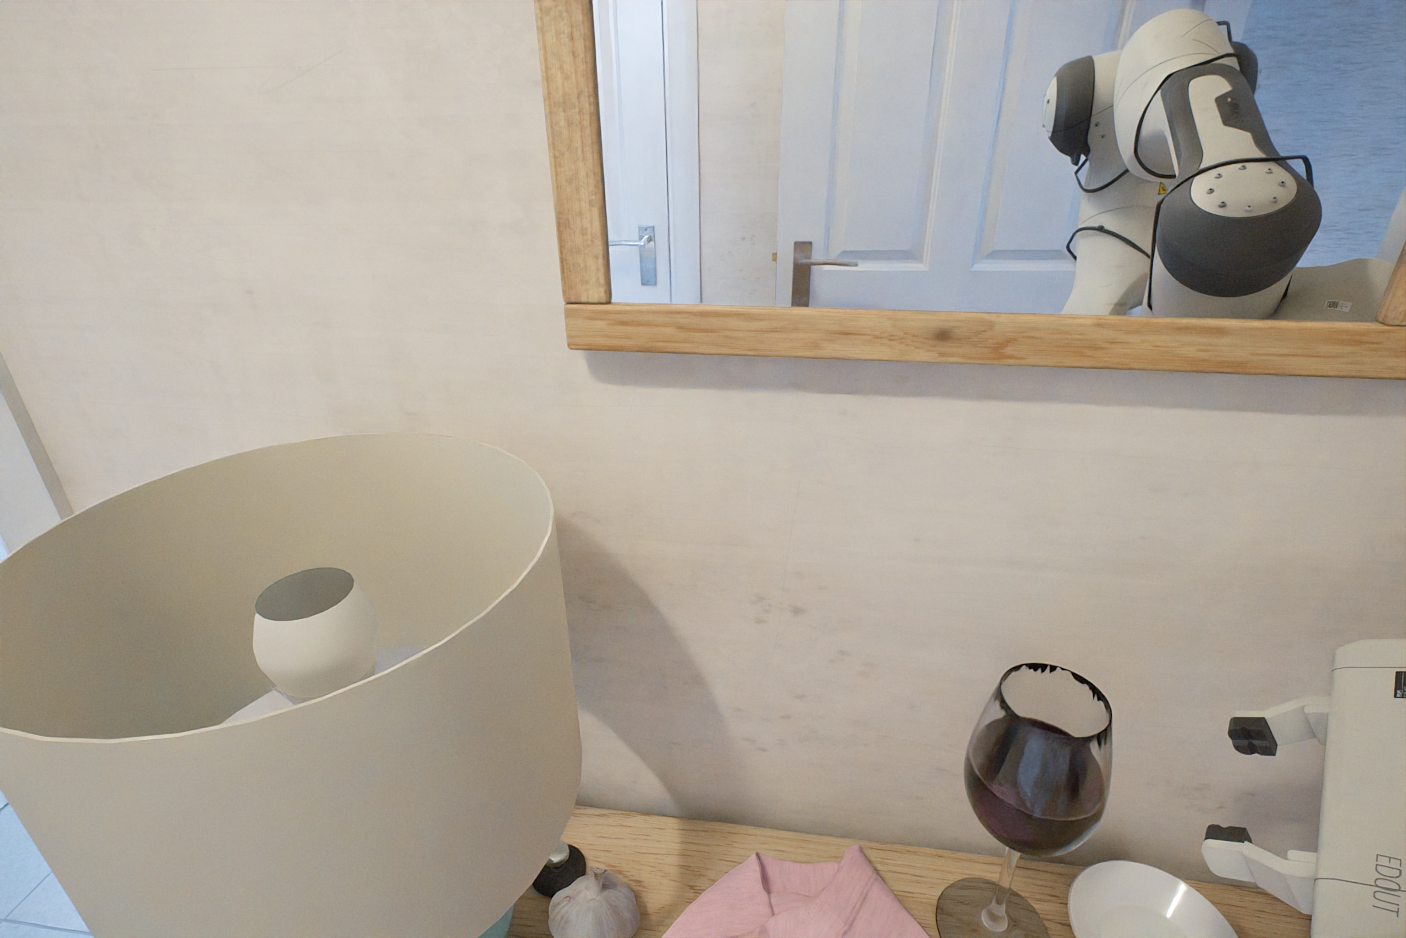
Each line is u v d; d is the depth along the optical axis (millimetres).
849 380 437
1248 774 523
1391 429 404
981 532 469
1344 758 337
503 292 444
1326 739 354
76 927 1326
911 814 590
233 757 251
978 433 440
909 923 481
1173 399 414
